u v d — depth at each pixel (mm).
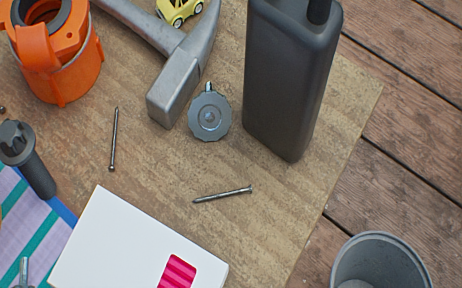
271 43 273
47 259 330
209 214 342
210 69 390
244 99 337
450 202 1196
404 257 981
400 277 1021
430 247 1155
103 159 362
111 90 386
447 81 1331
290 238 332
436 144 1258
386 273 1055
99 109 379
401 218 1185
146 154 362
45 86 364
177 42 379
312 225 336
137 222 324
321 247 1165
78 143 368
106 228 323
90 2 422
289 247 330
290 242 331
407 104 1308
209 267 310
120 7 395
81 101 383
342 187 1224
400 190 1214
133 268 312
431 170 1230
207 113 349
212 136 361
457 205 1206
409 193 1210
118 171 358
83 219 327
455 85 1325
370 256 1040
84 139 370
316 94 288
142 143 366
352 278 1122
